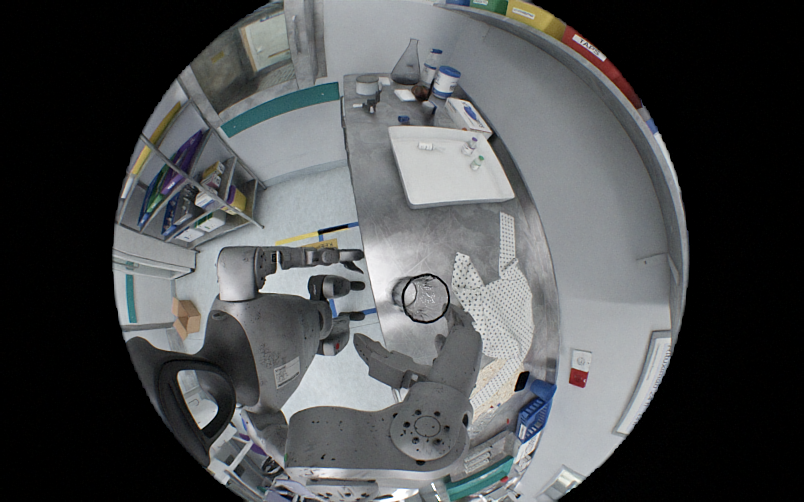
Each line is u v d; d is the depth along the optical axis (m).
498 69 0.319
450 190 0.478
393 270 0.416
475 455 0.315
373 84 0.471
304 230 1.257
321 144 1.050
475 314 0.409
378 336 1.220
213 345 0.106
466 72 0.474
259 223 1.192
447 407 0.070
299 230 1.249
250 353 0.142
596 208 0.247
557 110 0.231
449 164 0.497
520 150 0.456
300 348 0.242
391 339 0.387
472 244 0.463
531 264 0.494
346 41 0.322
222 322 0.131
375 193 0.441
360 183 0.440
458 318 0.183
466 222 0.472
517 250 0.491
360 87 0.477
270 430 0.105
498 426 0.376
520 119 0.386
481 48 0.294
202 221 0.729
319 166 1.287
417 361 0.387
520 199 0.523
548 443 0.263
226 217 0.954
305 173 1.307
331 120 0.859
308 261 0.430
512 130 0.447
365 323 1.222
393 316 0.397
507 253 0.478
